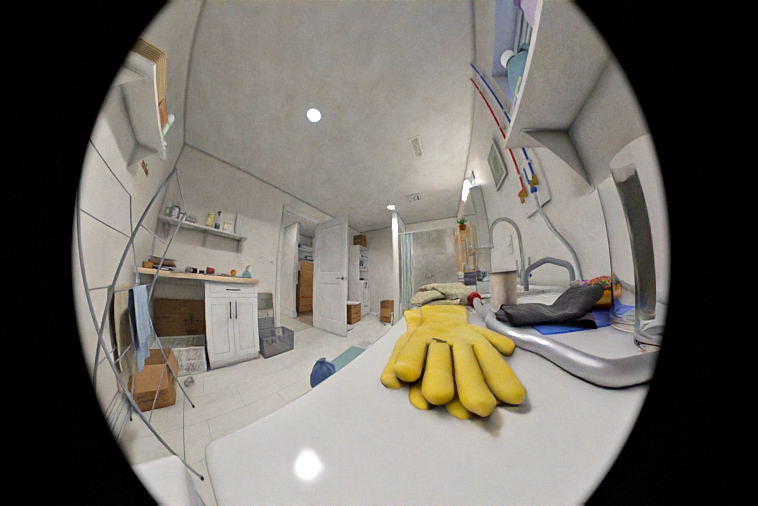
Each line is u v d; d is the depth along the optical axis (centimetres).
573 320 7.8
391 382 8.8
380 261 423.3
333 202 281.1
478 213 127.6
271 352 146.8
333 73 73.1
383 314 331.2
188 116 50.3
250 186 168.0
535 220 46.6
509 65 18.2
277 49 45.5
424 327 17.9
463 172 178.5
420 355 10.7
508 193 71.4
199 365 69.0
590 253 15.6
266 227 196.3
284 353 155.2
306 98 89.5
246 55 39.5
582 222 18.1
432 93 85.9
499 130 61.0
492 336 10.9
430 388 6.6
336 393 8.0
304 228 417.8
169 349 41.7
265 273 192.1
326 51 56.4
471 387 5.8
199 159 93.5
